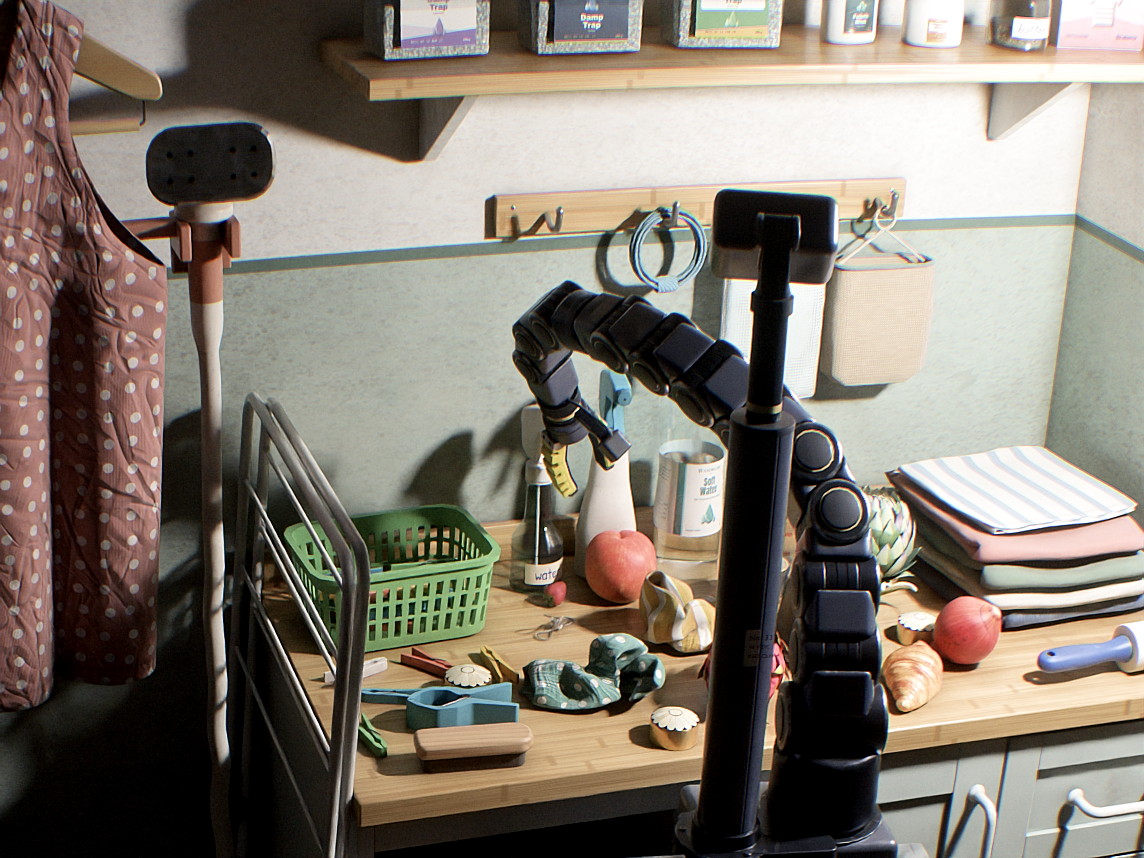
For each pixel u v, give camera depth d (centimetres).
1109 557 231.1
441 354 232.2
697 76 200.9
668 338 181.9
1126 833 229.0
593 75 198.3
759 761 174.1
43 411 184.0
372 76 194.7
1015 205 240.7
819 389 246.7
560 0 200.0
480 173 222.5
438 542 236.5
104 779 248.3
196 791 252.5
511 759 204.3
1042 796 223.6
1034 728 216.4
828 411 248.5
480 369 234.3
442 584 223.3
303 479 202.4
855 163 232.9
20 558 187.3
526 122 220.8
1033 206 241.3
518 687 218.9
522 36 206.1
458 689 212.0
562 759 206.2
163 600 238.6
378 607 222.1
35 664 193.2
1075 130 237.5
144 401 185.8
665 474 236.0
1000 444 257.2
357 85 197.4
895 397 249.9
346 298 225.9
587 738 209.7
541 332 195.9
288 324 225.8
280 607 235.0
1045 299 248.2
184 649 242.5
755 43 208.2
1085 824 227.1
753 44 208.3
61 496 189.6
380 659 221.9
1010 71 208.8
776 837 178.8
